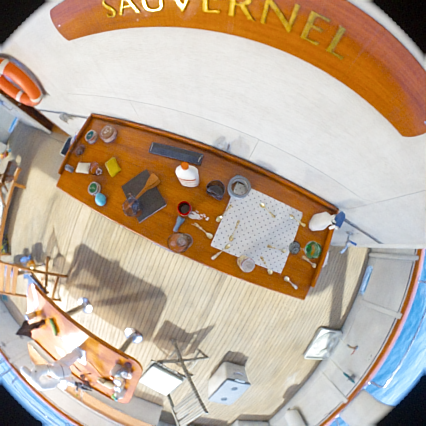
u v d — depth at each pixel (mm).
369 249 1740
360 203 673
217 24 225
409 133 202
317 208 882
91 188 843
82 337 916
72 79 538
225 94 475
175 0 168
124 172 895
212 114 607
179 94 547
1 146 1739
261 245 856
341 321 1629
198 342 1618
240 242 858
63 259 1698
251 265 729
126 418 1021
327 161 551
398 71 109
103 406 1036
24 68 377
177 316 1654
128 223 864
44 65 395
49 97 768
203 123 702
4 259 1650
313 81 289
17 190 1798
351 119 322
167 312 1658
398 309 915
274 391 1504
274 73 324
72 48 323
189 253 850
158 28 268
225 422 1408
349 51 155
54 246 1713
